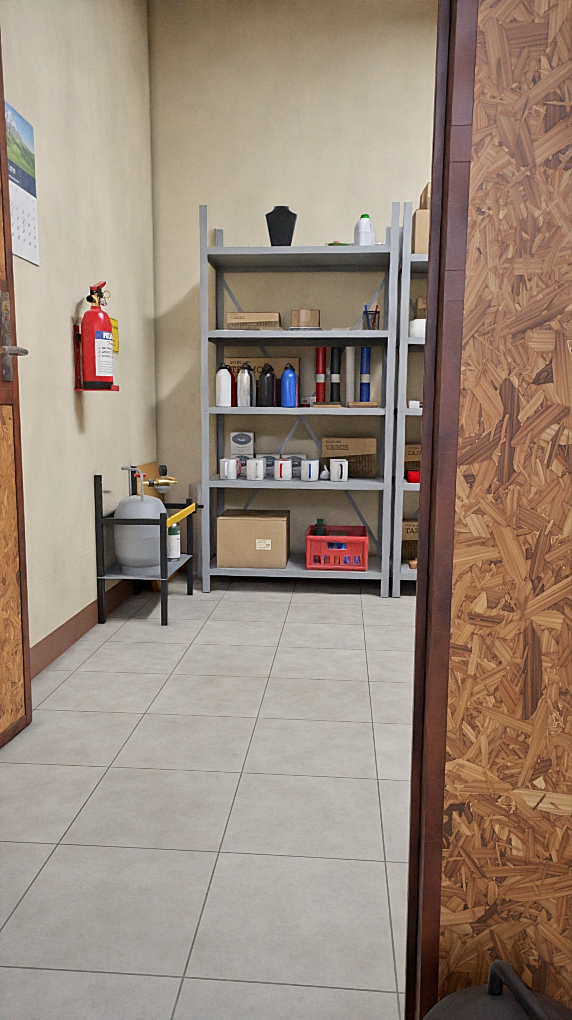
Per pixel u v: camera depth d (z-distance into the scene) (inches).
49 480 100.53
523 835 31.87
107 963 47.18
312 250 132.63
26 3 91.88
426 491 31.92
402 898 53.53
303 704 88.49
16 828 62.13
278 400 149.55
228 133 147.88
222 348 153.62
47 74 98.25
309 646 110.42
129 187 135.09
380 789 68.77
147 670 99.73
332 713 85.92
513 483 29.85
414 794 33.86
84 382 108.51
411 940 34.86
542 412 29.38
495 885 32.28
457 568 30.51
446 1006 23.80
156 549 121.69
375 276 149.31
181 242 151.51
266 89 146.19
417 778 33.75
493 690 31.10
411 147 145.46
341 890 54.33
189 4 145.26
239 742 78.22
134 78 137.41
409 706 88.19
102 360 107.75
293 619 124.77
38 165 95.64
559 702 30.94
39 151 95.91
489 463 29.82
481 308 29.03
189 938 49.37
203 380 137.28
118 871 56.40
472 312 29.08
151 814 64.27
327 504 156.47
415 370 151.20
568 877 31.96
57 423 102.97
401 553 152.63
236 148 148.14
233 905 52.62
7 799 66.71
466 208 28.56
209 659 104.30
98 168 118.34
